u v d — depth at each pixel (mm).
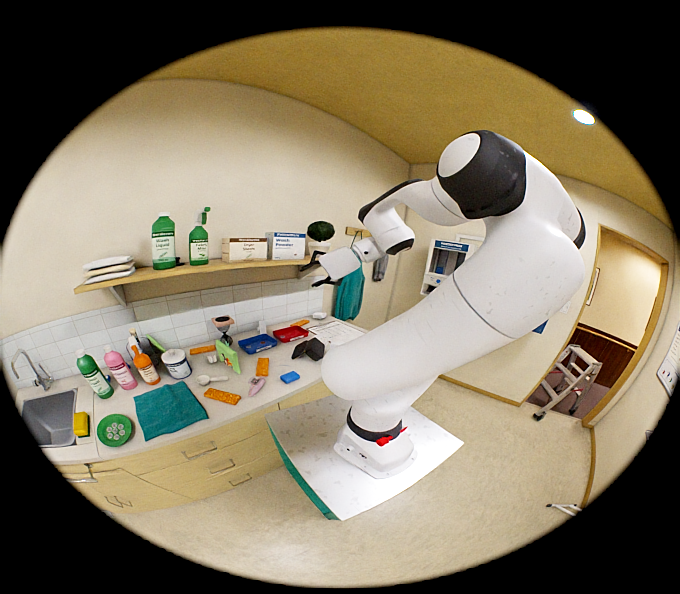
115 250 427
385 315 2109
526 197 99
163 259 469
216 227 700
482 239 1310
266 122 550
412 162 1402
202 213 488
